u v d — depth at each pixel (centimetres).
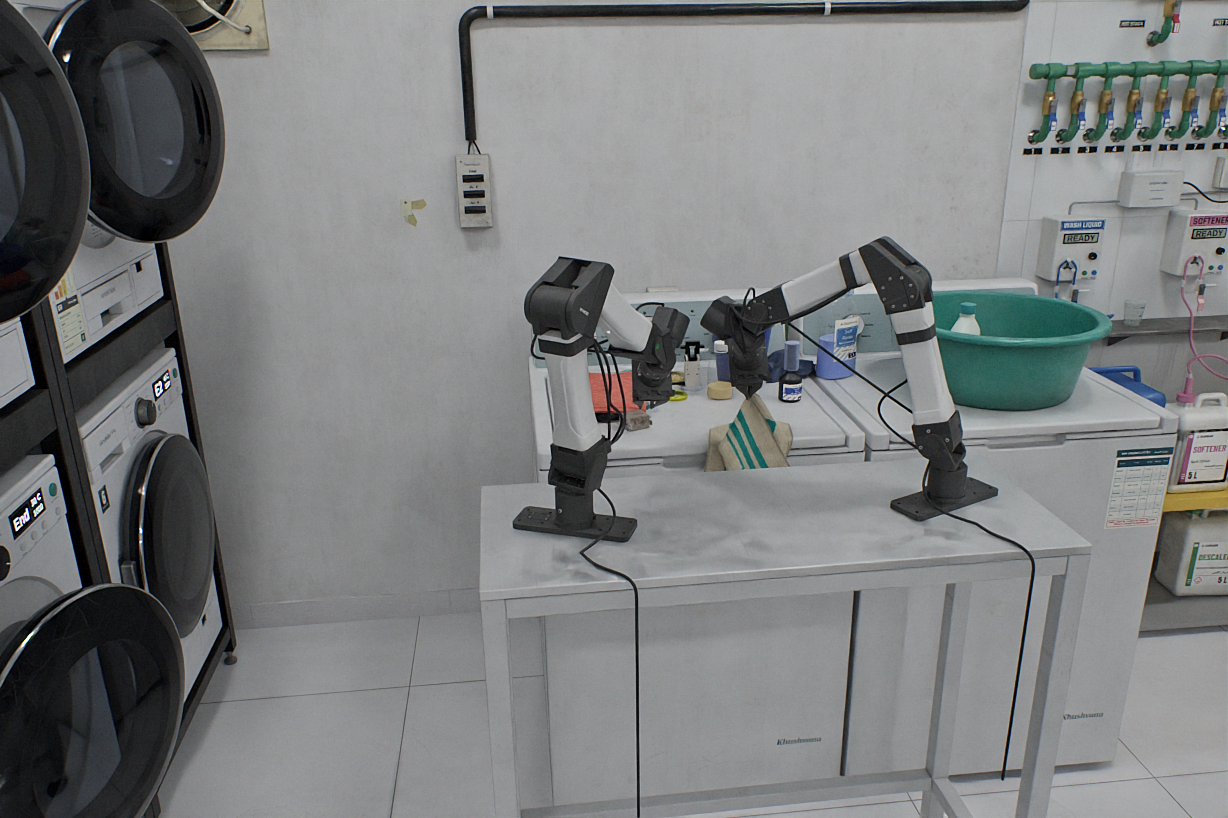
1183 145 286.0
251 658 289.1
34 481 174.6
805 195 278.8
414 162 263.3
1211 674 275.3
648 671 214.1
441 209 268.3
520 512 162.7
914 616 217.3
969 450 204.6
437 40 253.7
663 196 274.2
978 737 231.2
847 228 283.6
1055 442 208.7
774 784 206.5
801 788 205.3
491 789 235.5
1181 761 241.8
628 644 211.1
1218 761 241.7
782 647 216.1
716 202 276.5
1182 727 253.9
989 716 229.4
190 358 274.3
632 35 258.8
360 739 253.7
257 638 299.1
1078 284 297.1
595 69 260.6
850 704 224.2
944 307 242.0
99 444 202.2
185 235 262.9
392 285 273.9
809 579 147.1
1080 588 153.8
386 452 290.6
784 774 228.3
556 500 156.6
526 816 198.8
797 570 146.1
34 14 186.8
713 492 171.5
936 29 267.4
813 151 274.8
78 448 191.5
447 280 275.2
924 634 219.3
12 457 166.7
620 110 264.9
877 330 253.9
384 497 295.4
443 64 255.8
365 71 254.2
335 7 248.3
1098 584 220.1
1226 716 257.9
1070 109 278.5
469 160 259.8
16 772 149.0
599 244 276.7
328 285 271.8
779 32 262.8
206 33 244.8
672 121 267.5
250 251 266.3
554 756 218.9
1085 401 217.5
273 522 294.0
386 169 263.1
